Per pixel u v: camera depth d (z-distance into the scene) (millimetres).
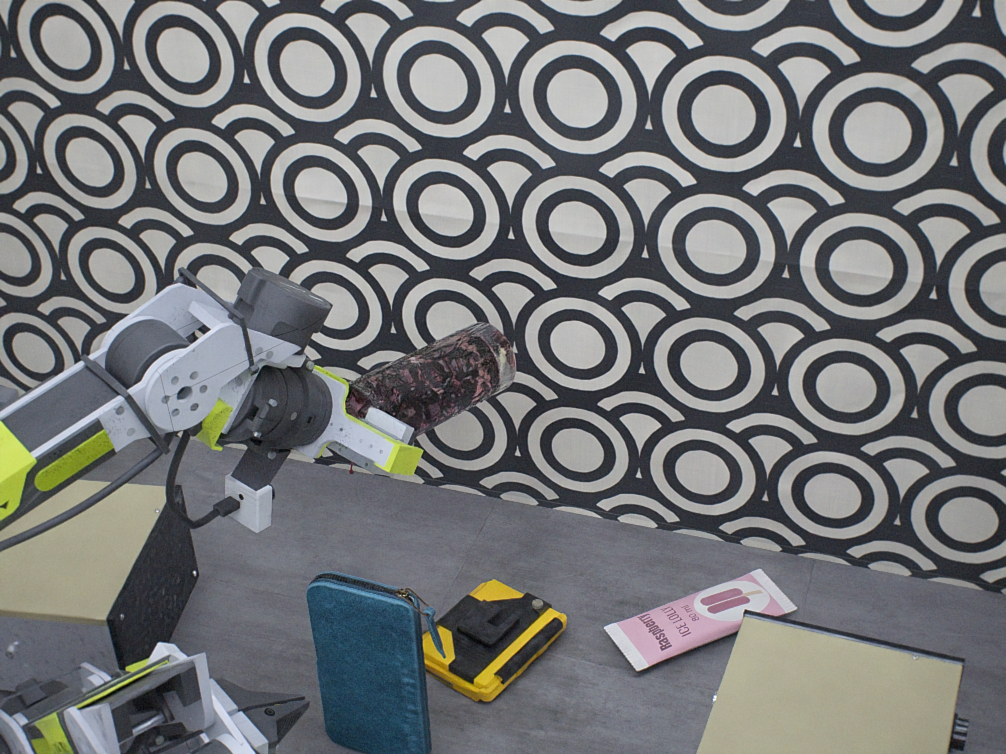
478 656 1334
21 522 1370
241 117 1391
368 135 1357
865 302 1290
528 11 1239
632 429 1449
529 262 1378
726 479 1446
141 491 1402
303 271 1470
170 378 977
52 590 1294
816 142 1222
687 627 1361
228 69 1365
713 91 1226
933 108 1174
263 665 1369
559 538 1501
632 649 1354
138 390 971
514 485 1538
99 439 963
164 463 1620
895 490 1390
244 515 1121
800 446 1396
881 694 1168
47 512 1380
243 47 1347
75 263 1561
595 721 1303
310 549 1498
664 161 1276
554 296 1391
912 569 1435
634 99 1253
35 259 1577
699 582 1443
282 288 1026
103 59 1404
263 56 1346
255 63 1352
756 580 1421
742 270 1311
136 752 988
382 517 1536
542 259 1372
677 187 1286
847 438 1374
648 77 1238
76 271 1567
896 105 1182
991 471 1344
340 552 1493
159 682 766
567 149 1300
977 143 1178
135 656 1314
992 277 1238
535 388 1458
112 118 1439
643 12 1207
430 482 1573
